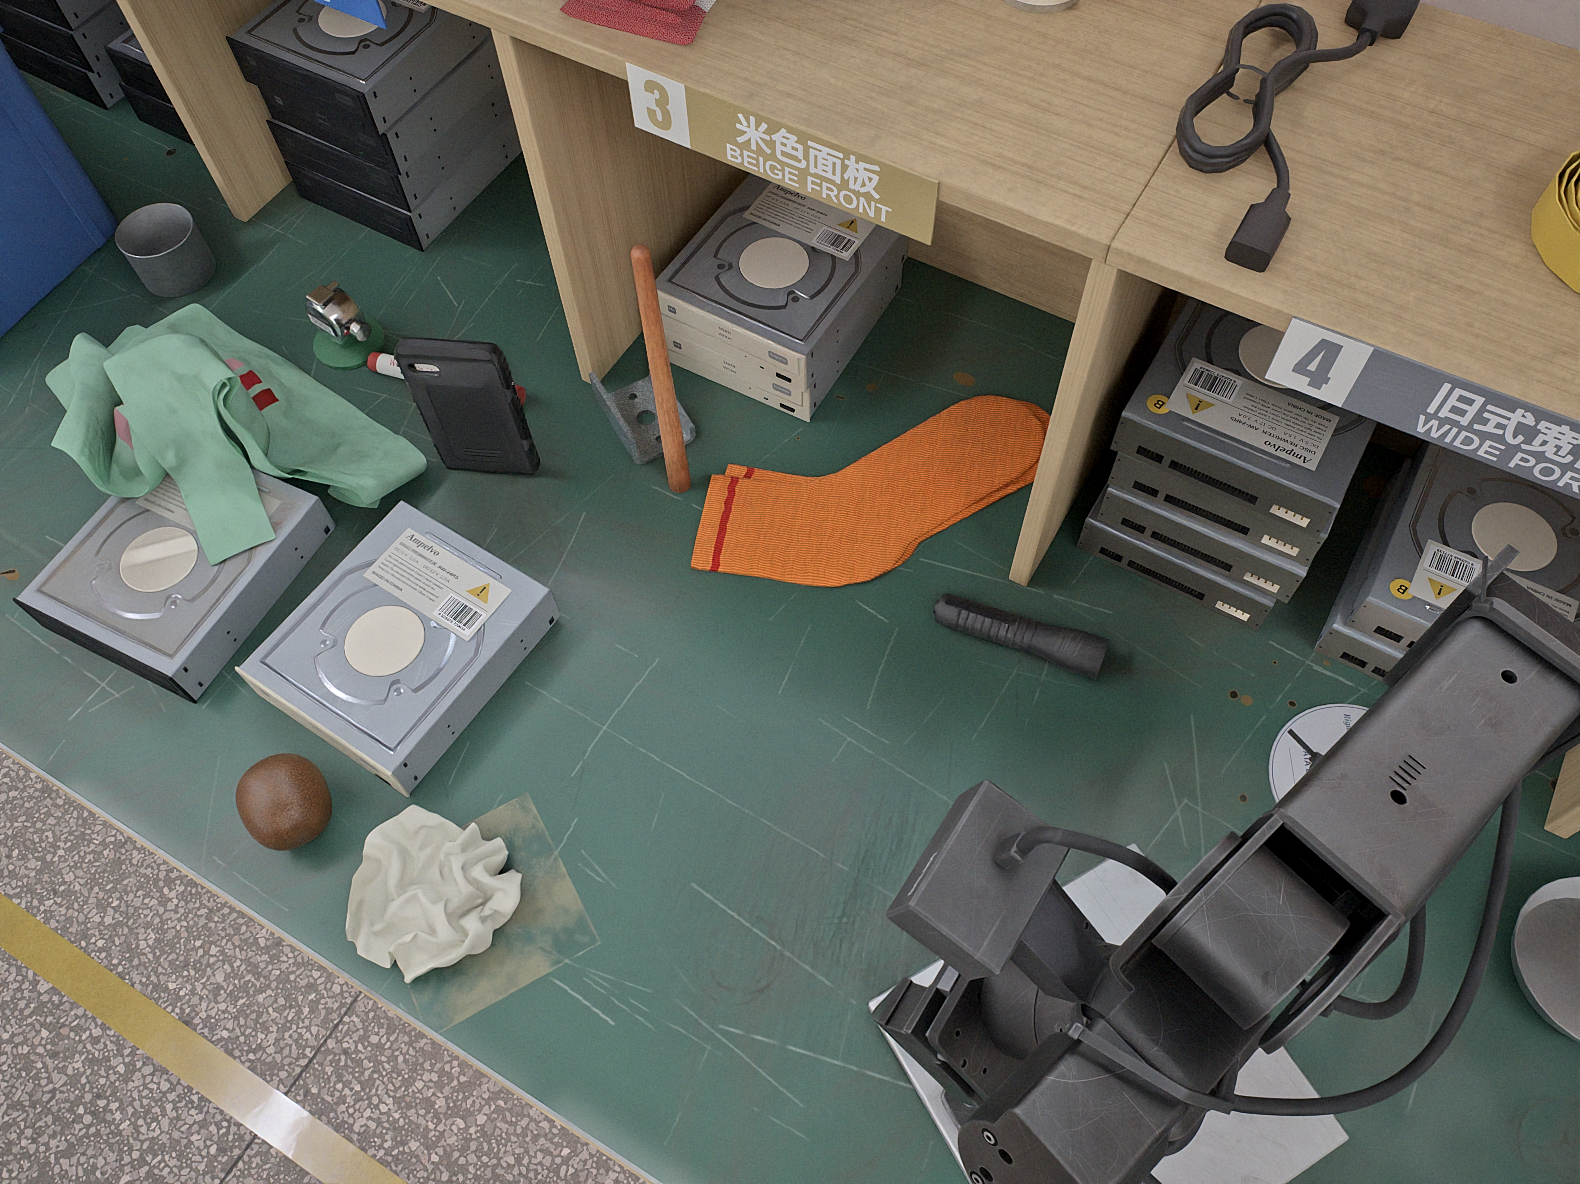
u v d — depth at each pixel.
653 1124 0.735
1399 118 0.663
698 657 0.893
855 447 0.986
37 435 1.006
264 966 1.577
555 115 0.811
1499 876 0.547
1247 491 0.787
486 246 1.106
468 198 1.128
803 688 0.879
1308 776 0.482
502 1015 0.769
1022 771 0.844
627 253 0.972
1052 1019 0.530
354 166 1.054
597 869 0.815
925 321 1.052
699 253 0.983
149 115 1.179
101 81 1.190
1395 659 0.846
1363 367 0.596
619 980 0.778
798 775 0.846
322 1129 1.477
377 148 1.016
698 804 0.836
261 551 0.897
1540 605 0.559
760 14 0.717
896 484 0.959
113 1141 1.475
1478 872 0.804
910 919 0.495
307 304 1.002
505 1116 1.482
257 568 0.890
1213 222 0.626
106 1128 1.483
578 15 0.714
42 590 0.884
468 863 0.794
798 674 0.885
